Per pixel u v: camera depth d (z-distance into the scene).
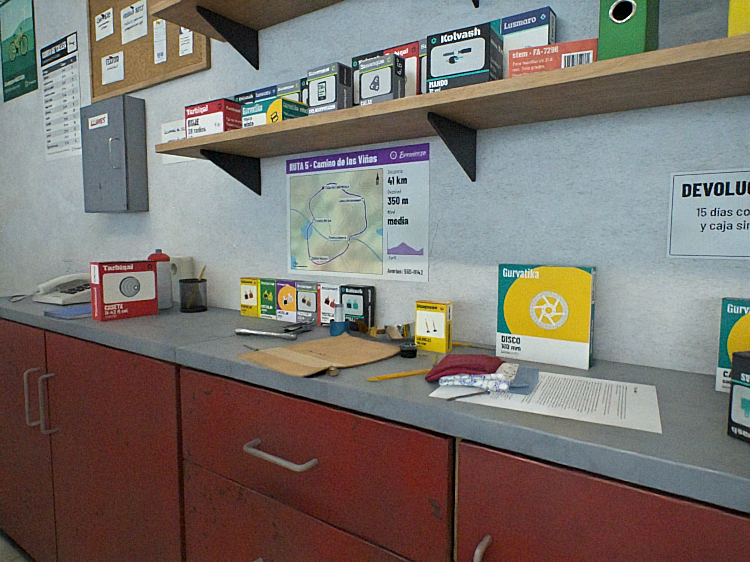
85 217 2.114
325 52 1.289
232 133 1.162
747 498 0.484
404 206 1.179
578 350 0.880
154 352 1.093
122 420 1.197
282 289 1.357
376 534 0.761
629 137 0.894
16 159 2.497
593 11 0.914
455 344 1.062
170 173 1.729
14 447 1.630
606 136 0.916
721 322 0.746
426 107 0.869
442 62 0.900
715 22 0.810
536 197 0.998
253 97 1.365
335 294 1.247
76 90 2.079
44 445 1.484
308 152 1.348
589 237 0.945
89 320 1.366
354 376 0.830
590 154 0.934
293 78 1.361
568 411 0.665
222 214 1.579
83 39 2.020
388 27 1.173
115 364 1.198
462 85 0.884
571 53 0.789
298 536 0.864
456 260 1.111
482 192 1.064
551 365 0.902
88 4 1.939
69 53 2.093
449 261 1.122
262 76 1.431
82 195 2.116
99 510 1.301
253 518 0.933
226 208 1.566
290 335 1.107
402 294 1.202
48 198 2.312
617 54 0.688
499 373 0.757
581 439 0.576
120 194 1.775
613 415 0.650
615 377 0.826
